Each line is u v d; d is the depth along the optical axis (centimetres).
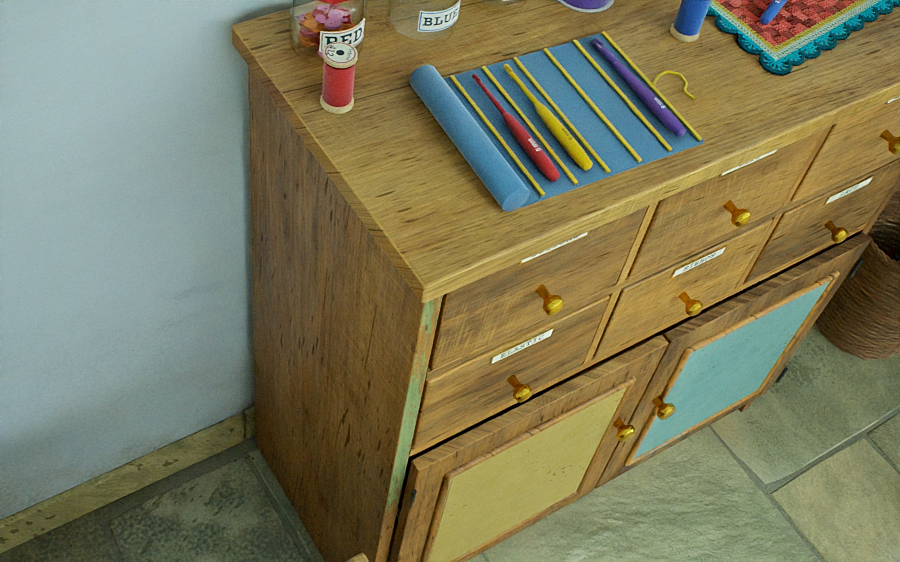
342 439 130.3
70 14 97.1
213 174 123.4
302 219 113.3
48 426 141.9
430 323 97.6
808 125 107.9
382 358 108.2
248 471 168.9
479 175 95.7
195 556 159.6
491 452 125.3
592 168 99.3
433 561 144.0
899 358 199.3
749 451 182.9
